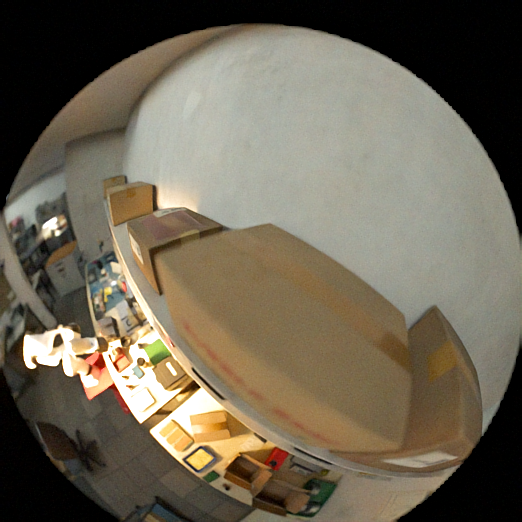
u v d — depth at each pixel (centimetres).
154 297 31.0
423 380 10.2
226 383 21.0
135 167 65.6
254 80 11.8
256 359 10.1
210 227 33.8
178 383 74.4
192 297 12.4
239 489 35.9
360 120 10.6
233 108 19.8
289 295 15.5
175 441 50.8
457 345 8.5
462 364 5.6
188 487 52.5
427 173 8.7
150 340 89.2
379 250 21.6
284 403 11.3
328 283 19.1
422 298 18.4
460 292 11.2
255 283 15.5
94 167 84.2
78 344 37.6
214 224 35.5
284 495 33.4
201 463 45.3
